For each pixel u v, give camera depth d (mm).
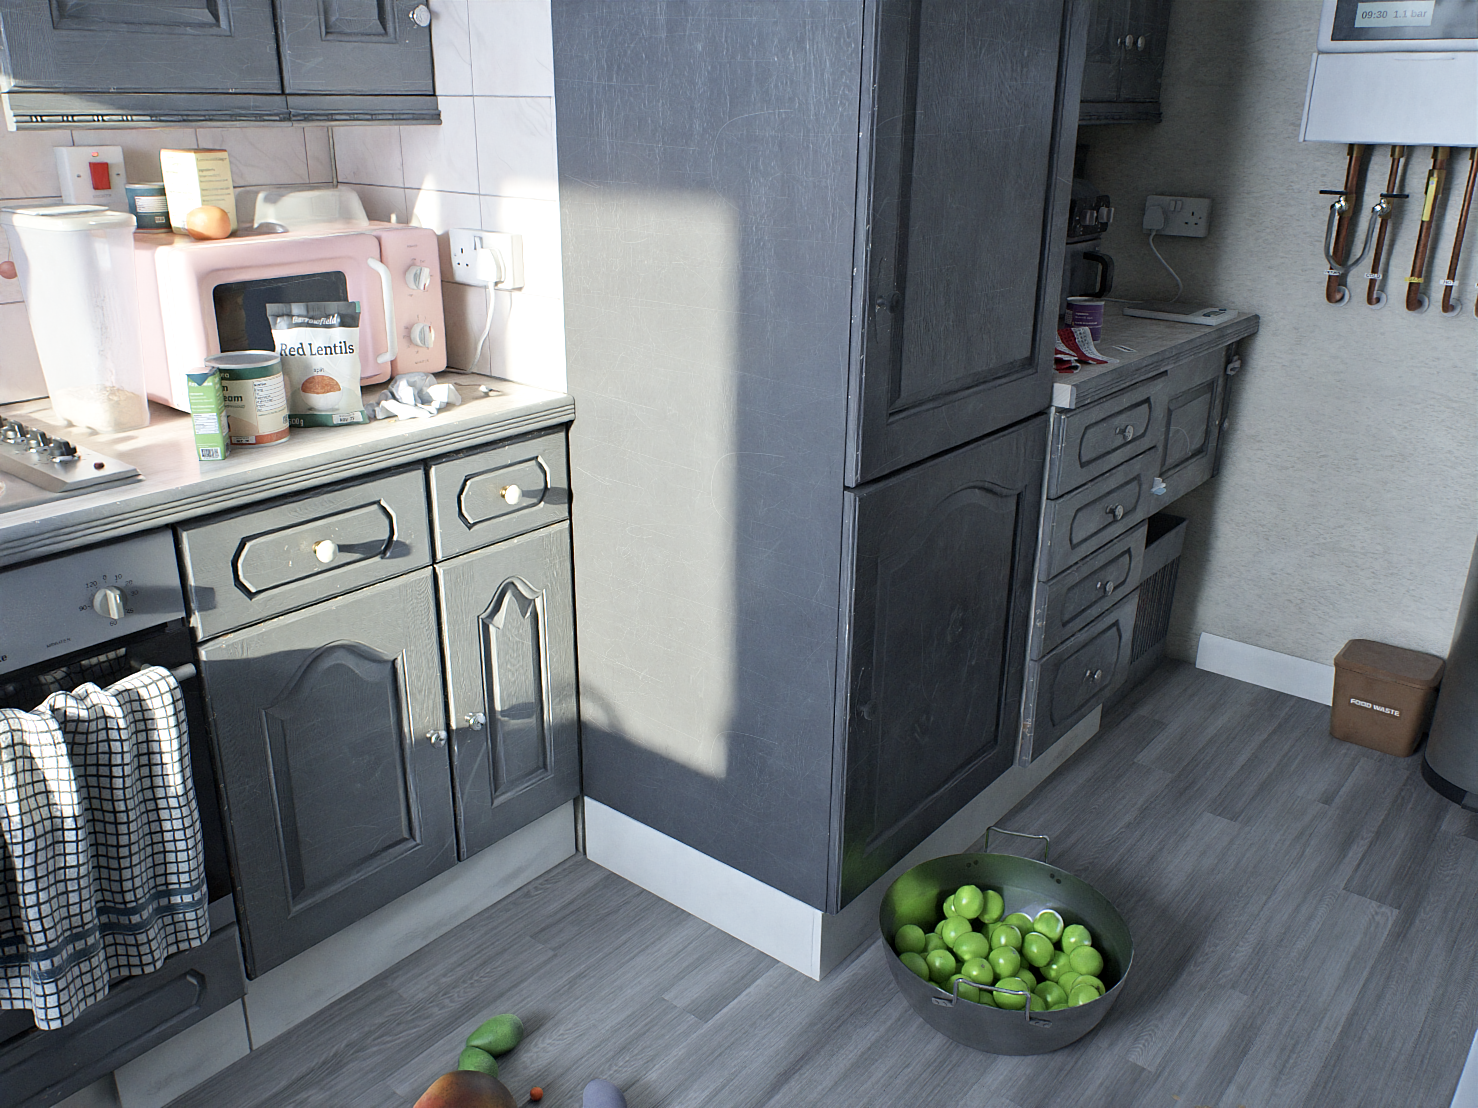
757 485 1815
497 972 2040
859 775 1908
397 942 2048
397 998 1979
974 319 1858
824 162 1591
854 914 2070
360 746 1856
